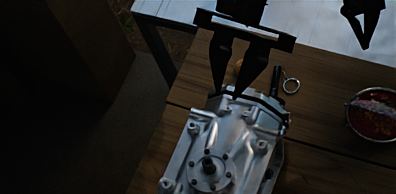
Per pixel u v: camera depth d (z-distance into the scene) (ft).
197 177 3.690
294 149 4.195
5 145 7.631
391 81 4.292
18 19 6.721
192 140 3.904
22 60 7.696
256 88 4.461
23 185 7.334
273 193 4.078
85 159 7.358
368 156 4.075
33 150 7.533
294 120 4.295
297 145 4.205
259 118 3.897
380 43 4.915
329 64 4.442
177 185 3.719
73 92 7.815
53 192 7.227
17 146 7.596
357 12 3.841
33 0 6.192
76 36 6.688
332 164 4.096
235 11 3.701
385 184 3.961
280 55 4.548
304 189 4.052
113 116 7.561
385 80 4.304
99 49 7.132
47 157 7.456
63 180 7.278
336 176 4.052
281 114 3.975
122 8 8.285
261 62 3.573
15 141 7.634
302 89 4.392
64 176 7.301
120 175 7.186
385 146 4.083
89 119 7.599
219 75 3.576
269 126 3.917
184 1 5.437
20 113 7.808
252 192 3.675
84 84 7.502
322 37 5.036
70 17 6.524
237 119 3.898
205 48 4.687
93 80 7.280
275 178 4.037
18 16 6.656
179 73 4.629
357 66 4.394
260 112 3.913
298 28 5.115
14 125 7.742
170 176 3.805
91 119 7.594
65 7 6.412
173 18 5.377
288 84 4.430
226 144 3.822
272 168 4.076
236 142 3.816
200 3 5.398
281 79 4.458
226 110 3.927
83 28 6.771
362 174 4.024
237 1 3.714
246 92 3.969
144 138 7.354
